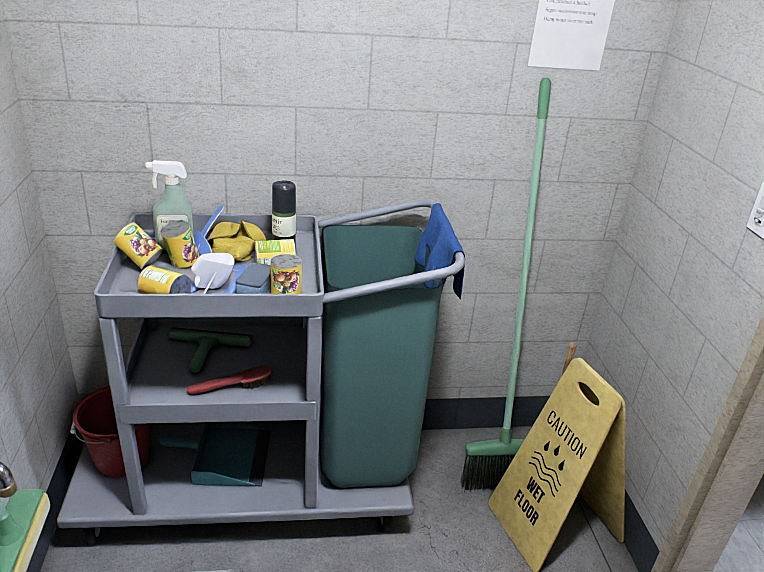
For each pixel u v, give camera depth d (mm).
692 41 1749
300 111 1846
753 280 1520
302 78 1801
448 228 1762
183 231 1695
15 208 1722
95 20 1664
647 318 1984
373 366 1758
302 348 2031
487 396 2465
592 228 2149
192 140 1851
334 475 1953
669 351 1866
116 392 1651
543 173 2029
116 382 1636
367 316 1674
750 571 2036
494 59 1835
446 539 2077
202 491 1973
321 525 2092
